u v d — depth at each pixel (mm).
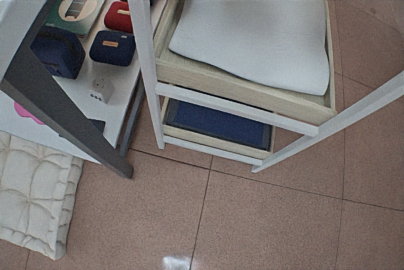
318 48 442
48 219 651
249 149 713
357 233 864
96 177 804
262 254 800
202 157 877
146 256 750
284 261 801
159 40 401
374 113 1056
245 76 425
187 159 868
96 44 695
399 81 251
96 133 416
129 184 814
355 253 838
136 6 243
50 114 253
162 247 766
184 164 861
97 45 694
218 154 754
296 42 465
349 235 858
